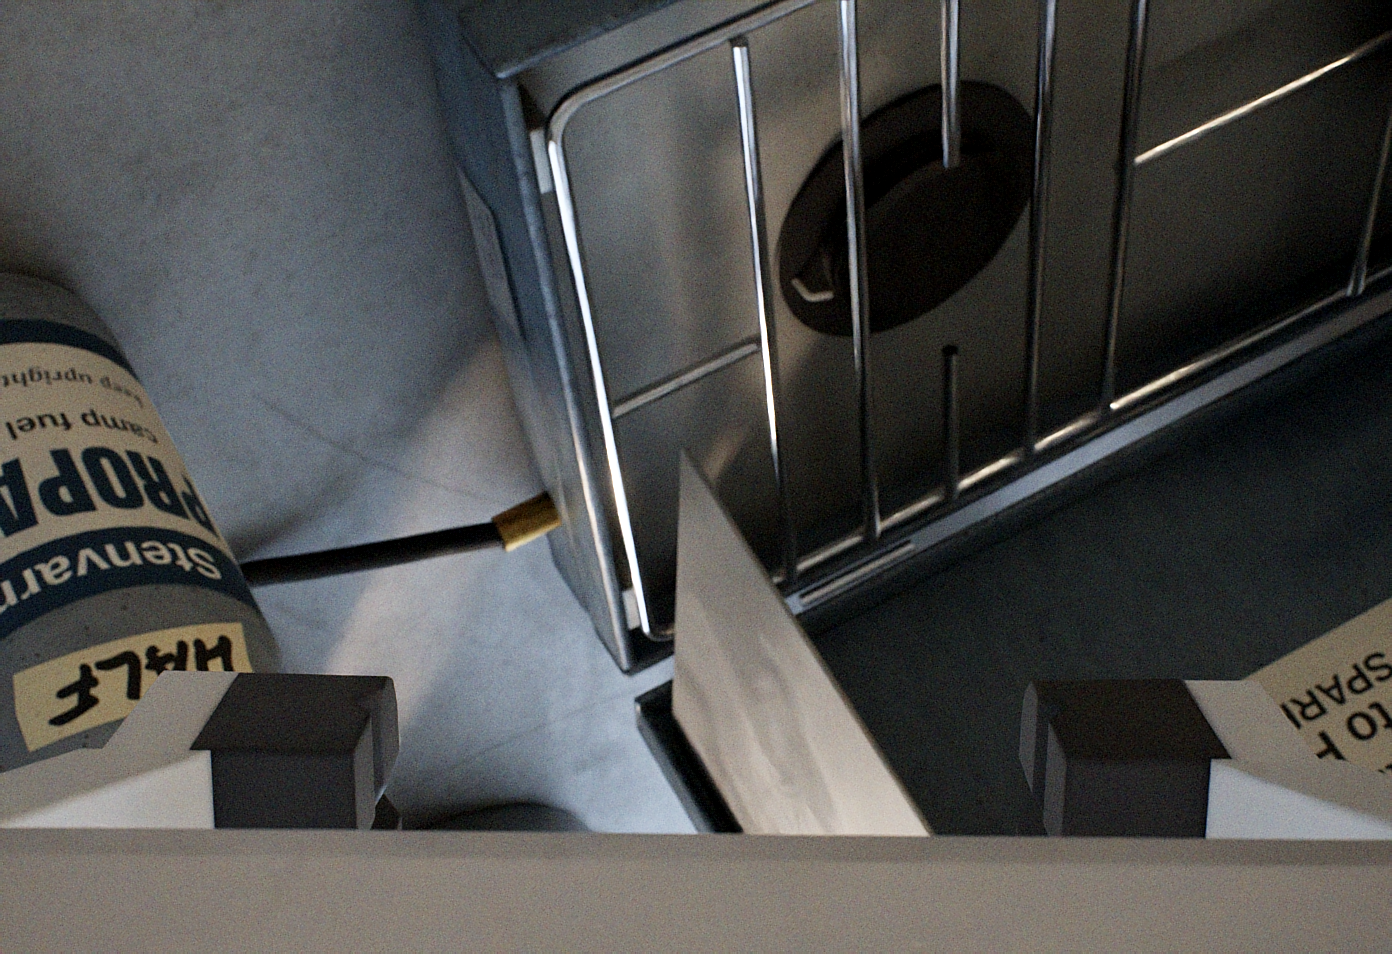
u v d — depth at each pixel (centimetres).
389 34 66.0
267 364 72.9
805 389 78.9
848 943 8.0
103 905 8.3
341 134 67.7
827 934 8.1
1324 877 8.5
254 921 8.1
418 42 66.7
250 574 78.1
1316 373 90.8
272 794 12.5
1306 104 81.9
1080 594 86.9
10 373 60.8
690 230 70.0
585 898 8.3
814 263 73.6
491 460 81.9
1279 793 11.9
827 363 78.4
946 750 83.8
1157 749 12.6
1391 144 80.9
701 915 8.2
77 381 61.6
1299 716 84.3
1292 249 88.4
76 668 54.5
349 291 72.4
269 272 70.1
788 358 77.1
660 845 8.9
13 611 55.5
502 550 86.0
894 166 71.2
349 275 71.9
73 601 55.5
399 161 69.6
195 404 72.5
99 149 63.7
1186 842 9.1
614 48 63.1
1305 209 86.9
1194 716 13.1
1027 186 76.5
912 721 84.4
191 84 63.7
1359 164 86.5
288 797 12.5
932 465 86.3
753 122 63.6
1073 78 74.2
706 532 66.5
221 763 12.5
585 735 98.3
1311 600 86.7
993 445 86.6
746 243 71.8
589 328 66.9
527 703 94.2
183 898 8.3
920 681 85.2
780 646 64.5
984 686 85.1
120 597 55.8
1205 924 8.1
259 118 65.7
